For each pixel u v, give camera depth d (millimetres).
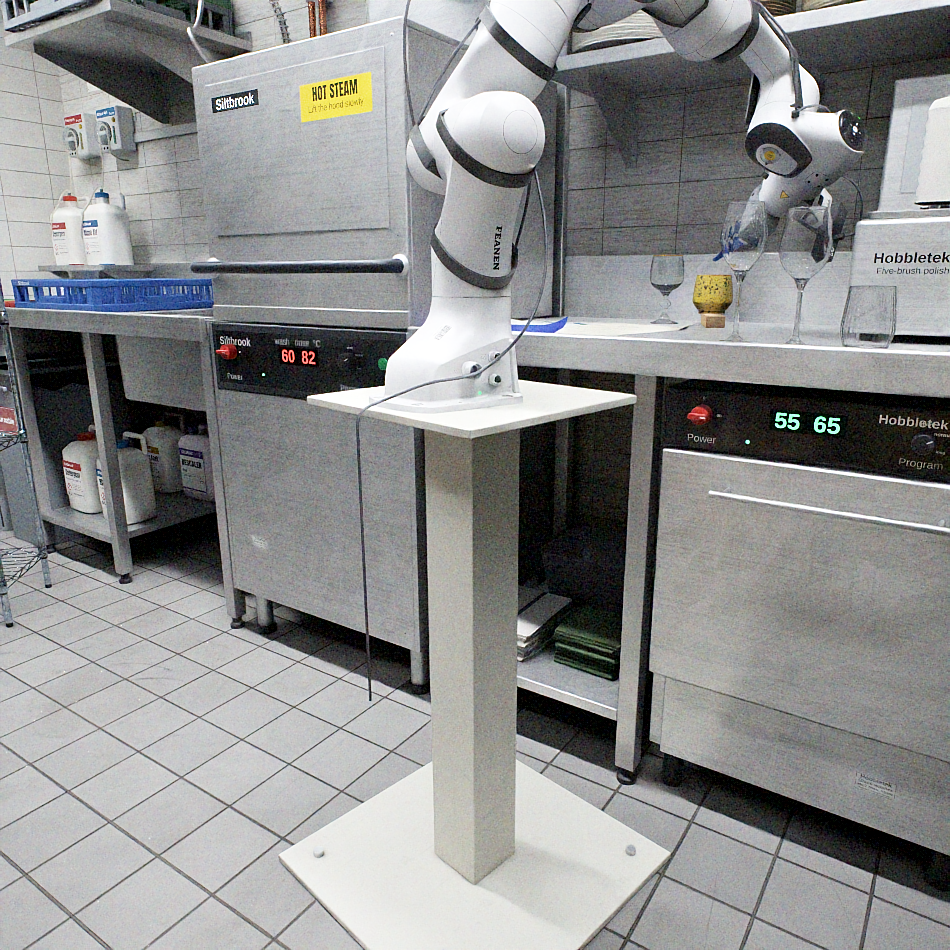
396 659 1941
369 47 1421
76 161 3188
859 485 1094
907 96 1347
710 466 1214
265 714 1700
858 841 1316
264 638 2054
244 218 1715
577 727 1648
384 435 1605
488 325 985
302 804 1411
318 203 1578
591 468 2109
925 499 1050
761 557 1200
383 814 1365
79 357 2979
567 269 1991
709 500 1228
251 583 1997
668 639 1328
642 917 1162
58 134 3155
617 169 1879
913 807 1166
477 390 984
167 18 2218
